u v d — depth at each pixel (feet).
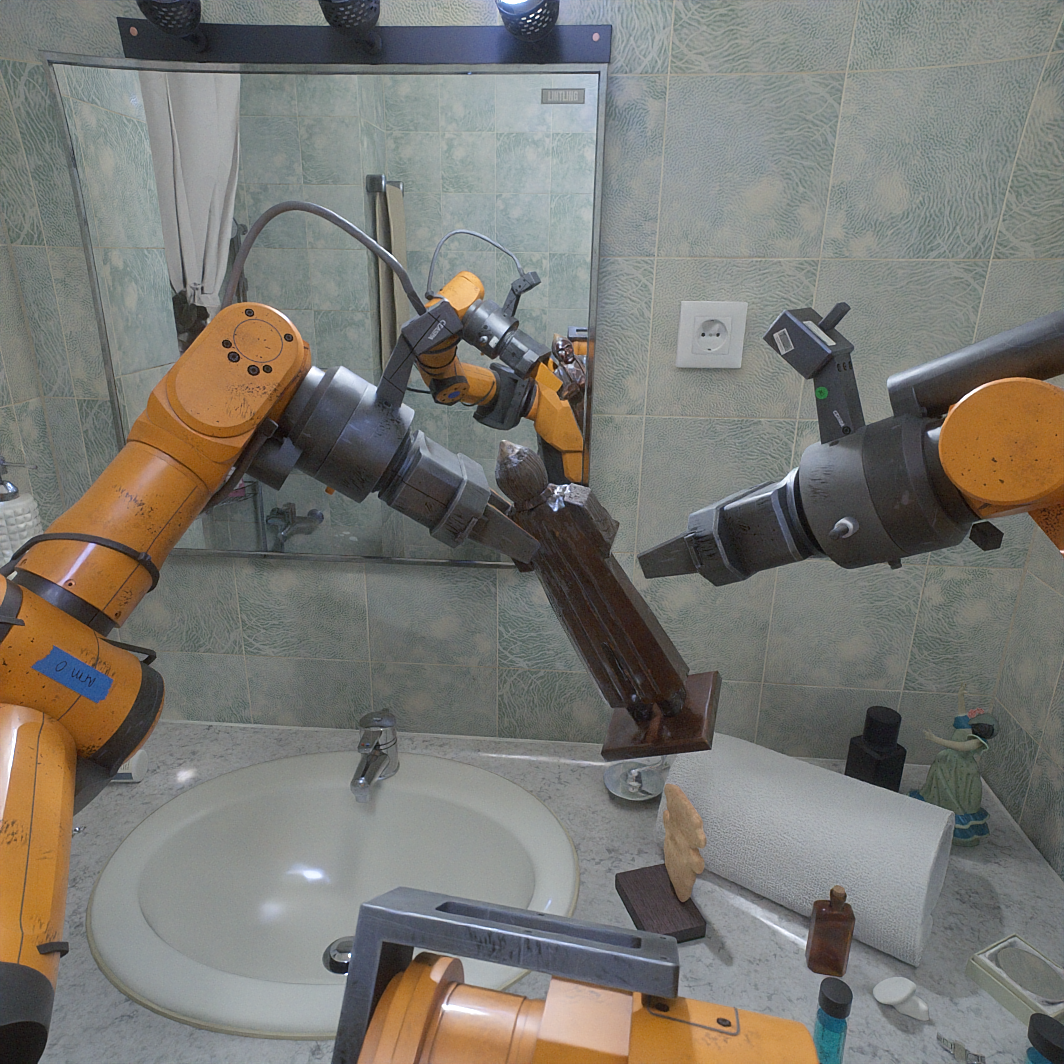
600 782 3.900
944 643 3.838
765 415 3.538
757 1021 0.680
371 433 1.937
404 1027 0.659
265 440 1.867
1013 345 1.450
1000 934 3.092
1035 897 3.273
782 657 3.935
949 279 3.288
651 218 3.302
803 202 3.235
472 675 4.121
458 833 3.716
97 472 3.904
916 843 2.957
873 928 2.910
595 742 4.197
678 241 3.324
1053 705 3.434
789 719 4.051
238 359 1.784
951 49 3.028
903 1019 2.742
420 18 3.128
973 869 3.398
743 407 3.533
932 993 2.839
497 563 3.774
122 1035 2.659
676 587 3.855
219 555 3.879
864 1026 2.710
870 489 1.551
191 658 4.227
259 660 4.197
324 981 3.340
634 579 3.860
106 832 3.535
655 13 3.057
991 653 3.835
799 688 3.986
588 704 4.122
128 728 1.578
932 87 3.069
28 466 3.110
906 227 3.235
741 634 3.912
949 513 1.524
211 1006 2.703
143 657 4.250
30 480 3.738
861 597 3.793
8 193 3.491
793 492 1.712
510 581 3.919
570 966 0.671
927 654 3.865
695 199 3.264
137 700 1.598
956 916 3.159
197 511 1.822
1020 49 3.020
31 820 1.273
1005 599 3.737
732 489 3.665
